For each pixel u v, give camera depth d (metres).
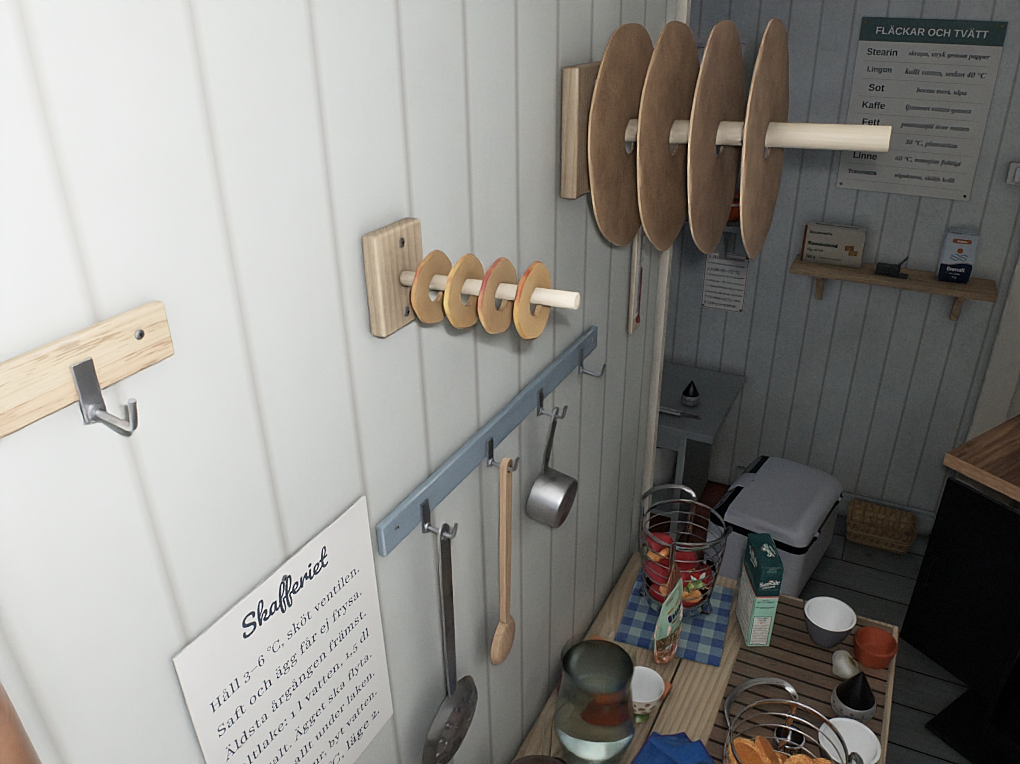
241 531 0.508
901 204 2.414
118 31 0.359
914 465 2.742
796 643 1.299
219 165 0.432
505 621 0.901
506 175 0.744
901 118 2.311
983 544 2.020
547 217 0.849
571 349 0.975
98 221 0.371
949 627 2.172
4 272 0.334
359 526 0.627
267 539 0.534
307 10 0.467
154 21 0.375
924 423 2.664
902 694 2.163
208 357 0.453
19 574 0.369
